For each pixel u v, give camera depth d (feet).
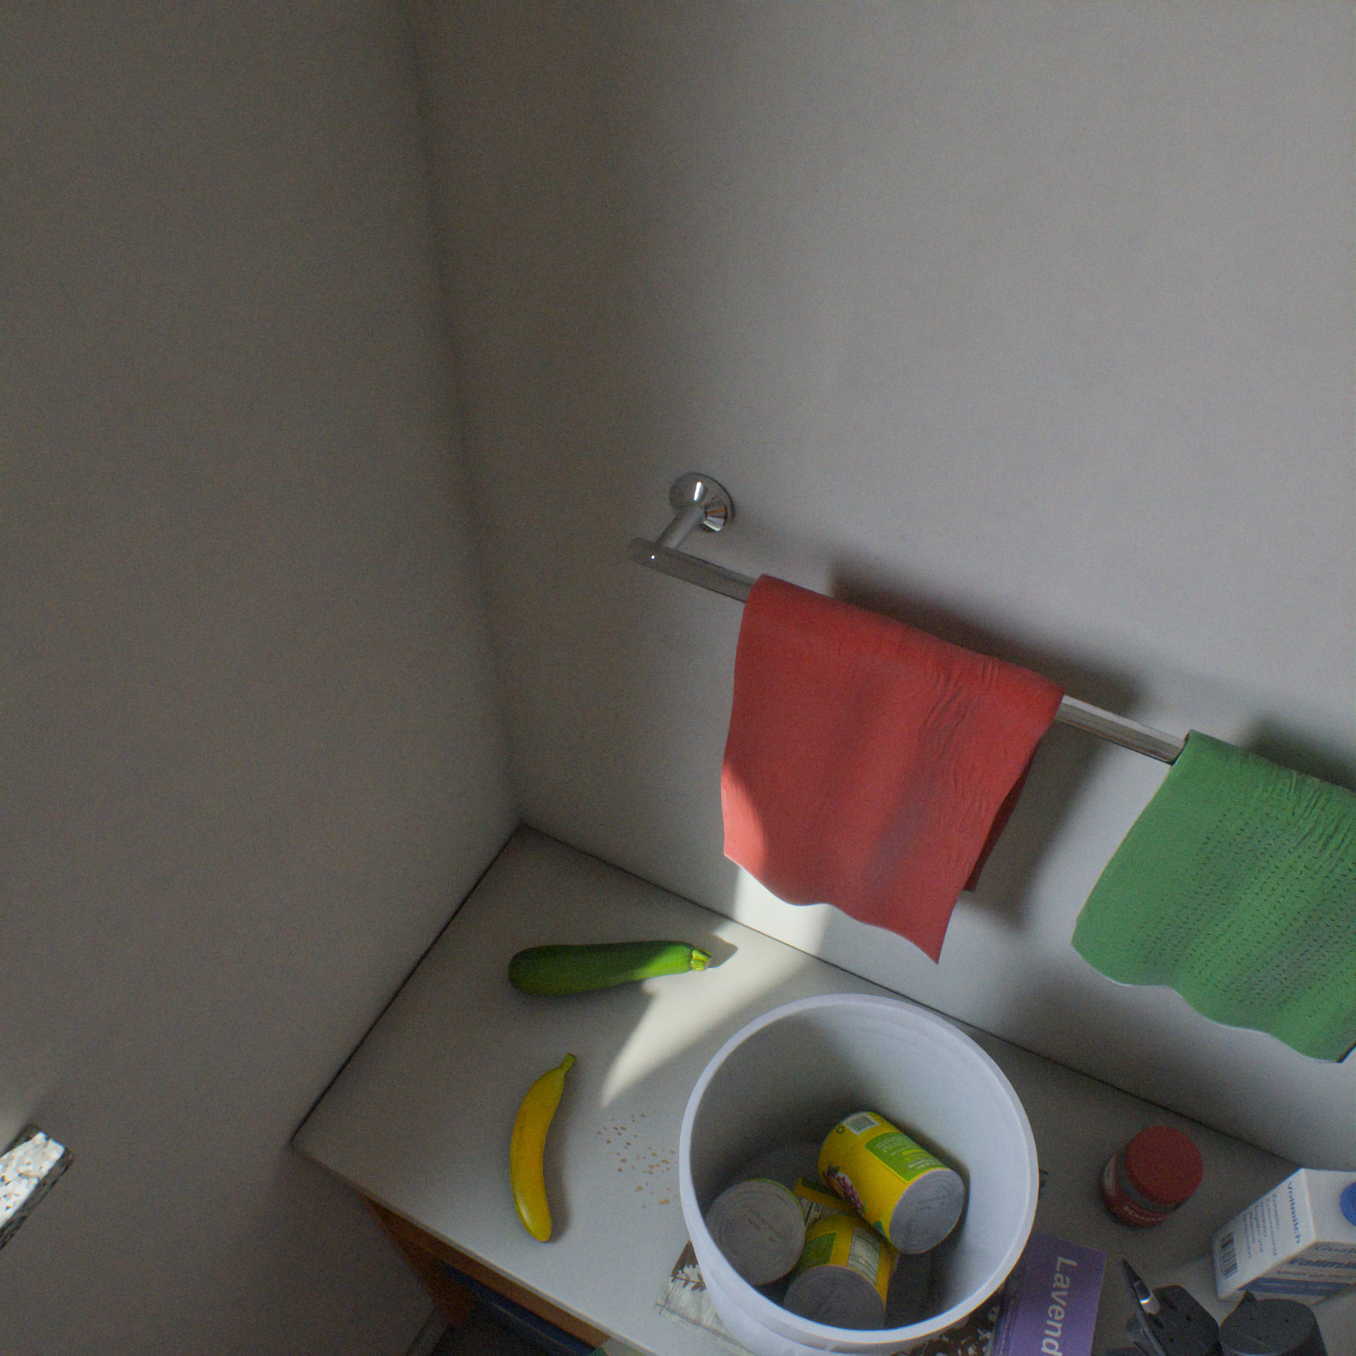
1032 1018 3.590
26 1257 2.448
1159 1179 3.140
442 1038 3.688
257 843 2.767
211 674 2.388
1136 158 1.739
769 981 3.862
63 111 1.577
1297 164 1.630
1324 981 2.440
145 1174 2.790
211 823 2.569
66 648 1.987
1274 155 1.637
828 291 2.175
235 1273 3.430
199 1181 3.048
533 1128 3.407
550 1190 3.379
